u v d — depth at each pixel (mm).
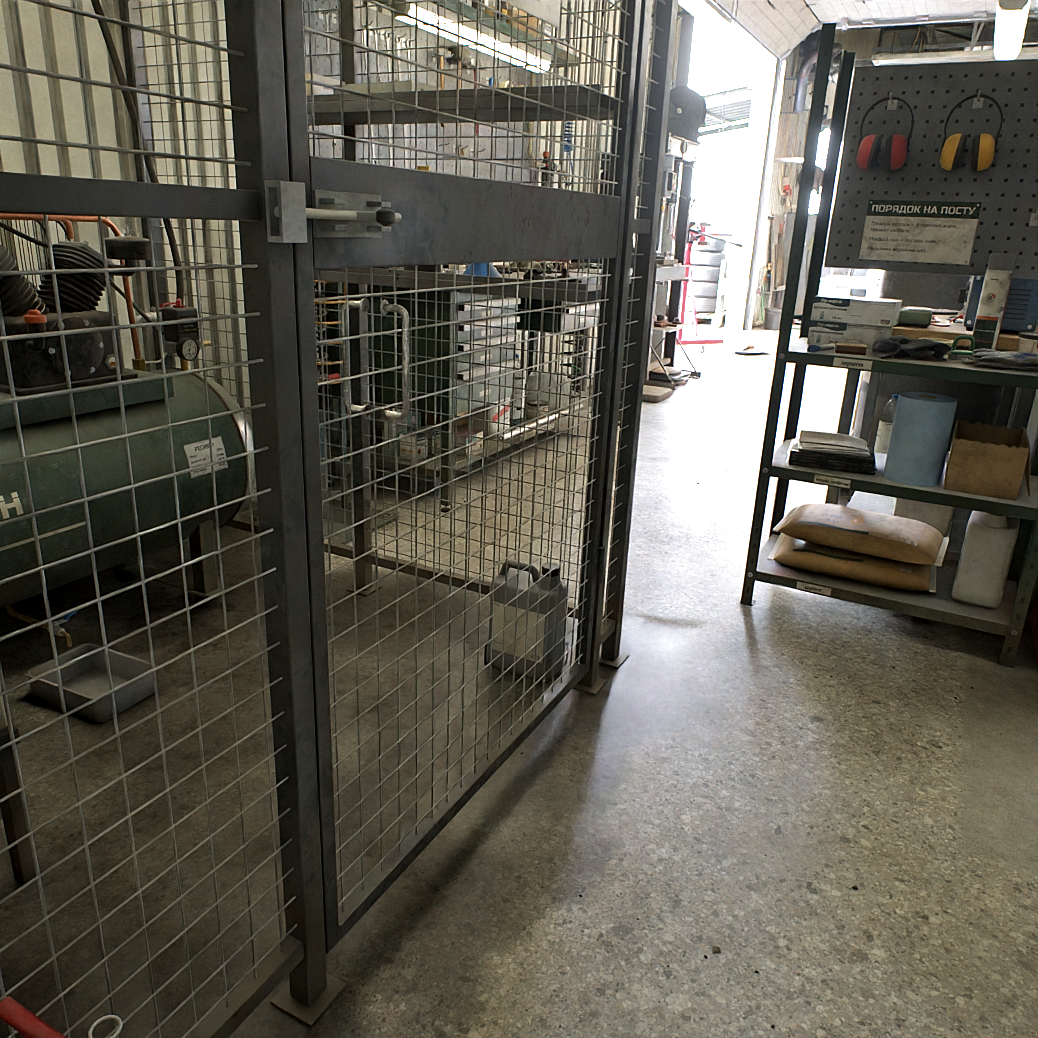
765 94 9211
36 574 1938
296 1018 1210
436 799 1683
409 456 3436
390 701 2019
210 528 2408
